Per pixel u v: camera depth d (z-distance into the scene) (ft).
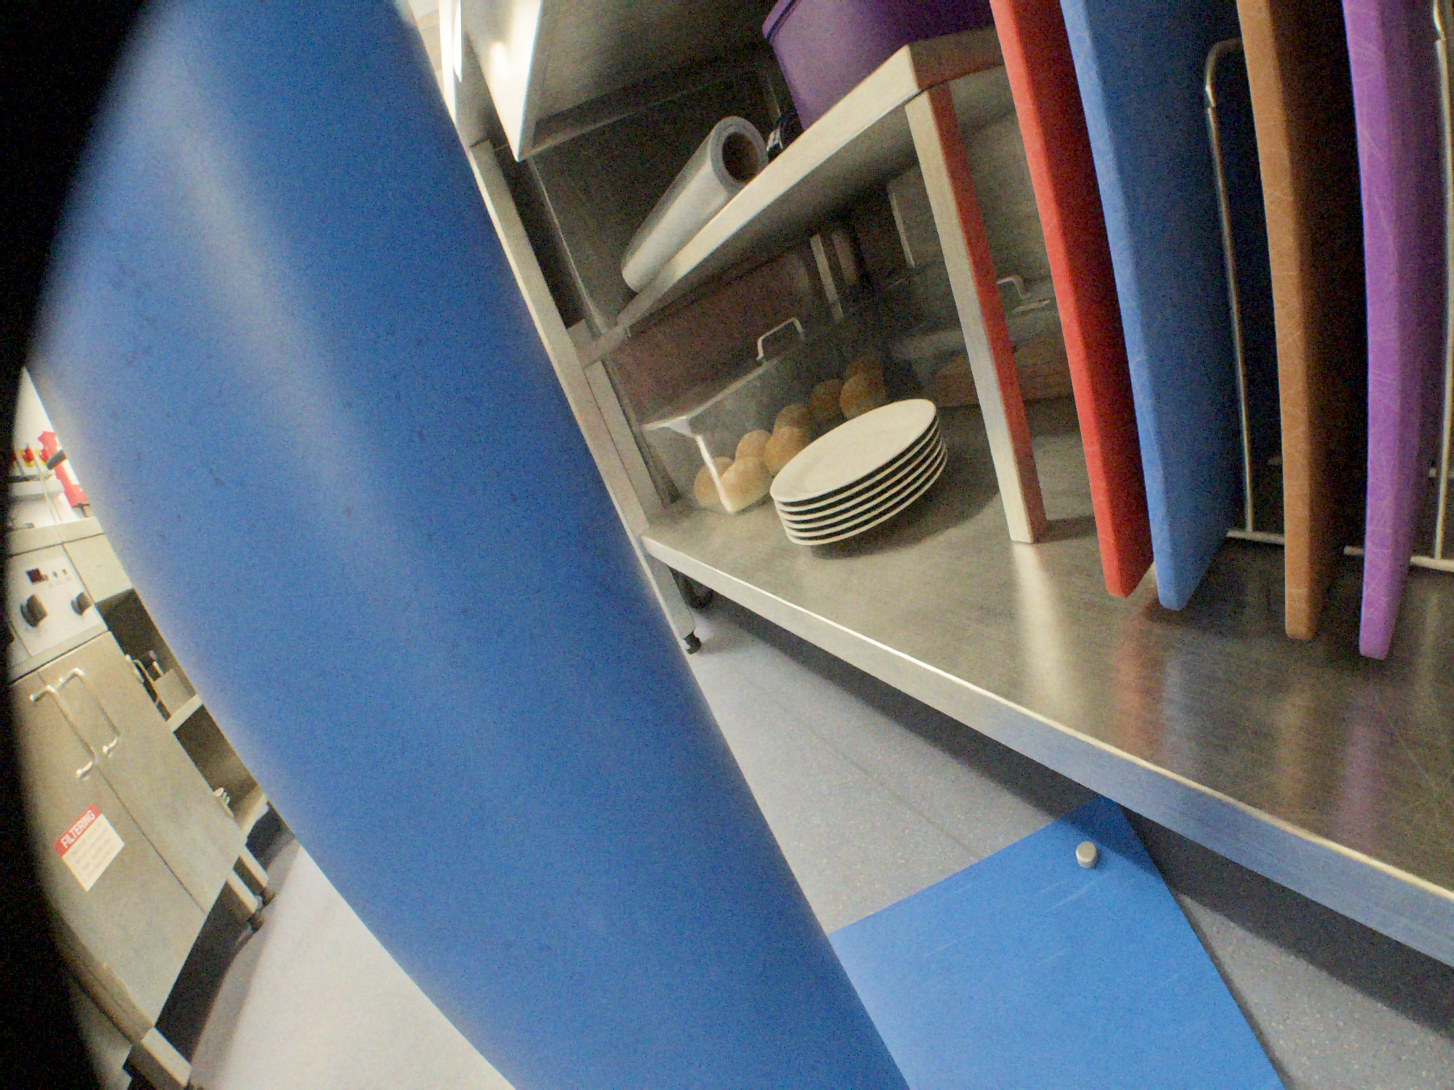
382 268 0.272
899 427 2.226
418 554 0.291
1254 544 1.143
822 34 1.496
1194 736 0.882
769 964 0.499
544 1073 0.389
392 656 0.285
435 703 0.301
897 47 1.395
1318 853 0.676
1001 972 1.479
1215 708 0.901
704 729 0.492
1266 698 0.866
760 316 4.087
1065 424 2.036
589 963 0.374
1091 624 1.195
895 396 3.374
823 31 1.488
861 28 1.399
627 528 3.589
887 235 4.479
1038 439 2.035
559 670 0.355
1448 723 0.673
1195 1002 1.206
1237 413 1.107
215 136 0.201
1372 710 0.753
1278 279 0.655
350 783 0.288
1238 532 1.138
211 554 0.234
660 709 0.433
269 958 3.176
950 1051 1.379
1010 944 1.527
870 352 5.063
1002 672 1.207
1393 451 0.624
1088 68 0.718
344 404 0.259
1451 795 0.608
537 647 0.344
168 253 0.196
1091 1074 1.200
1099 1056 1.221
